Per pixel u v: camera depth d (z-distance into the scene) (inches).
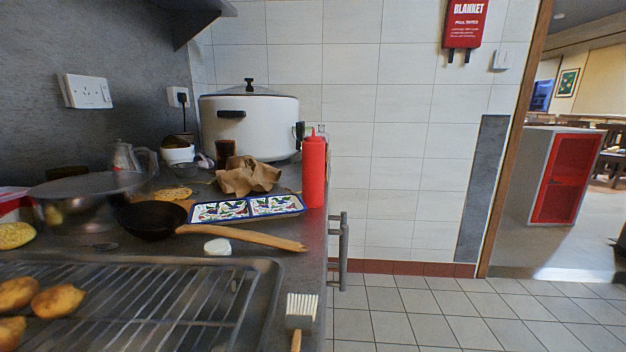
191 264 14.62
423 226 63.03
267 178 31.31
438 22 49.90
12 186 22.50
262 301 12.56
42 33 24.47
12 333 8.78
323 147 22.86
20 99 22.89
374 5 49.85
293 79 55.03
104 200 19.02
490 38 50.05
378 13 50.20
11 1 22.06
